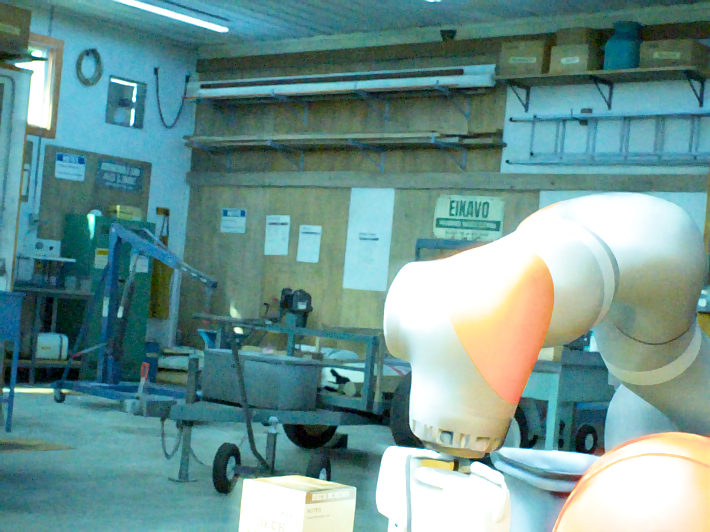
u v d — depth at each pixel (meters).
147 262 13.170
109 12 12.818
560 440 10.351
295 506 1.293
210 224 13.857
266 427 9.920
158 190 13.872
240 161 13.638
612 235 1.550
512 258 1.228
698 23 10.372
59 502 5.901
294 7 11.858
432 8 11.443
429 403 1.246
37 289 11.906
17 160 8.950
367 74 12.089
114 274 10.592
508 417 1.256
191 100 13.867
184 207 14.154
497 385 1.232
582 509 1.152
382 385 7.174
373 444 9.390
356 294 12.477
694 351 1.719
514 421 7.856
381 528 5.953
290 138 12.624
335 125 12.818
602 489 1.145
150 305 13.814
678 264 1.540
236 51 13.819
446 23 12.000
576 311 1.382
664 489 1.107
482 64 11.733
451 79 11.429
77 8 12.769
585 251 1.391
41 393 11.052
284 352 7.708
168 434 8.908
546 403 8.435
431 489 1.281
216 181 13.806
